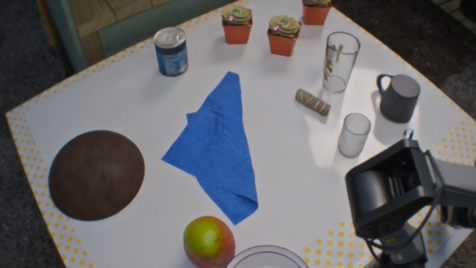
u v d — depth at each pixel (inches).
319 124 41.28
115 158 35.49
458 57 93.65
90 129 40.46
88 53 47.83
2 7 106.28
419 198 17.86
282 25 44.48
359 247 33.58
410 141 19.65
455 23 98.91
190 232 29.15
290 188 36.91
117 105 42.40
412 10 104.46
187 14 52.92
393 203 18.78
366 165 20.92
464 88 87.02
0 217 65.43
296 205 35.91
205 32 49.55
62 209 34.32
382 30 98.04
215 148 38.41
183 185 36.89
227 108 41.07
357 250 33.42
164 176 37.40
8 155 73.68
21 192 68.83
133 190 35.70
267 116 41.75
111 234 33.78
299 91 42.36
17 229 64.31
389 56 47.85
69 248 32.77
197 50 47.53
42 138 39.68
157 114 41.71
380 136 40.55
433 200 19.41
